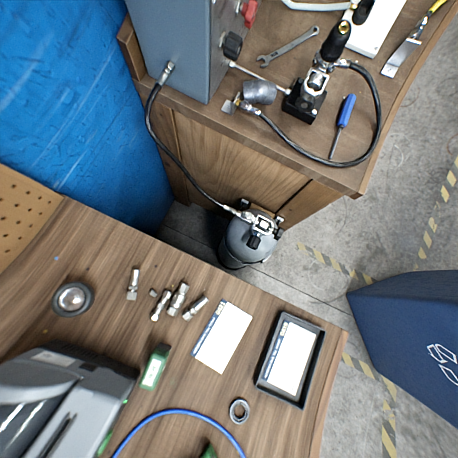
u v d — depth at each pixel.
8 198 0.418
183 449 0.464
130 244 0.518
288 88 0.611
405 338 1.101
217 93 0.610
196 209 1.472
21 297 0.480
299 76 0.647
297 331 0.519
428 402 1.144
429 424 1.403
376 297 1.195
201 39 0.447
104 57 0.505
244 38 0.648
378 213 1.607
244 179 0.834
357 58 0.675
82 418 0.356
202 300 0.493
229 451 0.471
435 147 1.743
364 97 0.657
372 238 1.569
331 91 0.650
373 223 1.589
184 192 1.234
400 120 1.758
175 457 0.461
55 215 0.512
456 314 0.862
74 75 0.462
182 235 1.433
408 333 1.074
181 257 0.525
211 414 0.477
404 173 1.685
